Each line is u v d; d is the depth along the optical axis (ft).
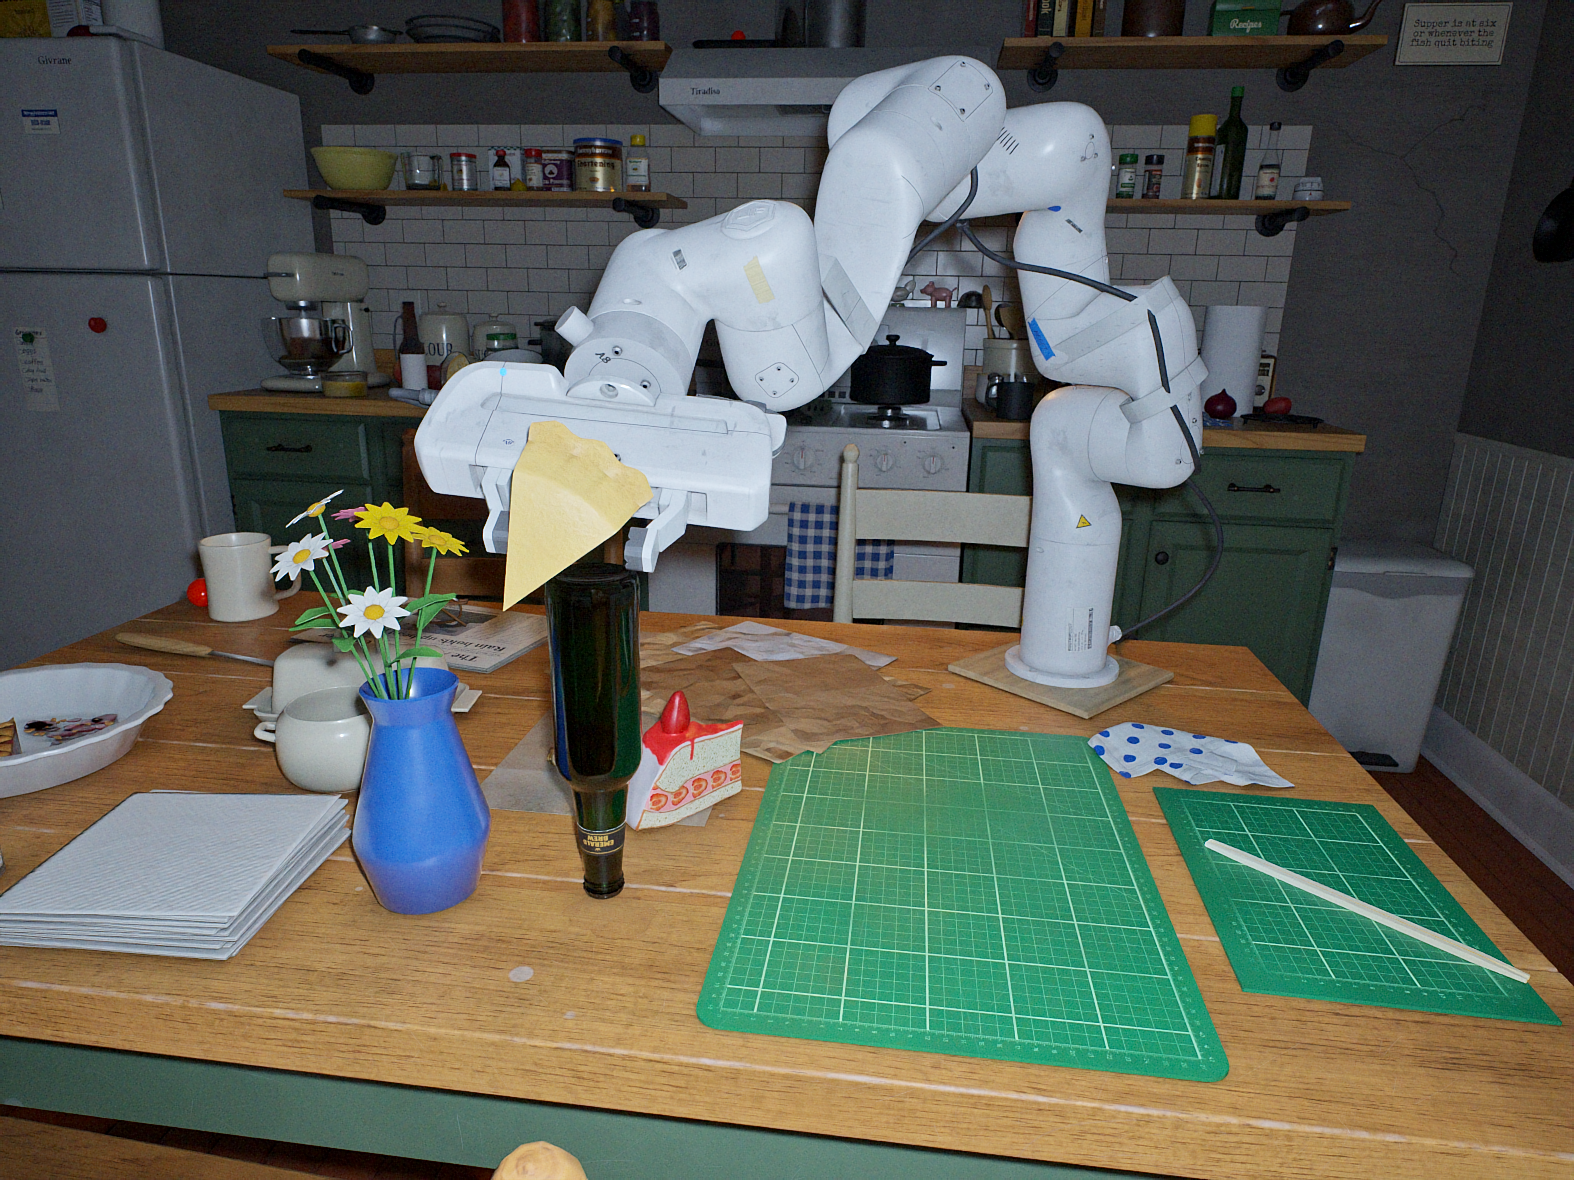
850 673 3.639
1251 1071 1.784
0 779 2.592
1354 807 2.734
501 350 8.533
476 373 1.889
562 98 9.055
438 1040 1.847
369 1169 4.491
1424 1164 1.653
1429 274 8.559
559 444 1.703
